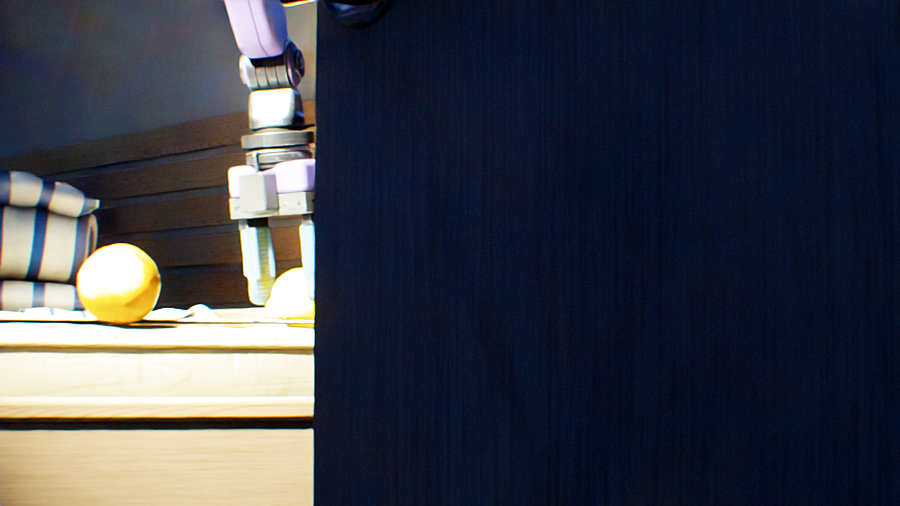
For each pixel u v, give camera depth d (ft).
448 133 3.309
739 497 2.811
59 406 5.004
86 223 7.372
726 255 2.848
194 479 5.152
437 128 3.330
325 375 3.532
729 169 2.849
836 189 2.703
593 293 3.045
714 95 2.875
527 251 3.157
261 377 5.382
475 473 3.229
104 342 5.208
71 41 10.307
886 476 2.620
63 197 7.242
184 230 9.228
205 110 9.107
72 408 5.018
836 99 2.708
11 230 7.158
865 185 2.666
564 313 3.090
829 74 2.718
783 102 2.778
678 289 2.915
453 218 3.292
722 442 2.839
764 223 2.797
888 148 2.639
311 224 5.871
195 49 9.207
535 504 3.122
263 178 5.846
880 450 2.630
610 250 3.021
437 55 3.337
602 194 3.038
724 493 2.832
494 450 3.197
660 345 2.937
